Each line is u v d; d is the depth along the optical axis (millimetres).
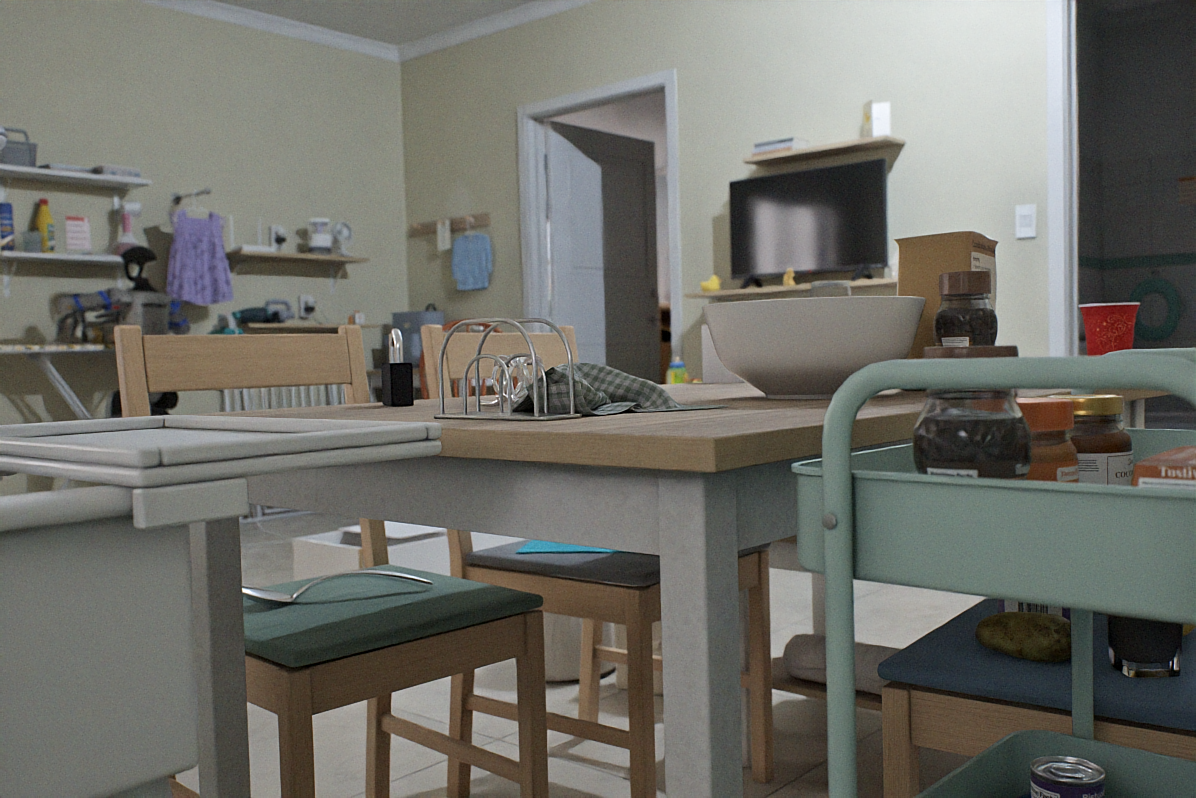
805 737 2236
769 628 2007
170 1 5260
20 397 4777
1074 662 989
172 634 677
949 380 613
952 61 4186
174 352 1636
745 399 1273
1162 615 561
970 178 4163
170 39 5283
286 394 5786
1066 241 3944
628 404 1051
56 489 4896
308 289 5884
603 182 6080
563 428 848
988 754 960
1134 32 5969
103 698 644
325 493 1084
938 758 2103
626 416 989
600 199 6062
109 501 626
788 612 3307
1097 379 559
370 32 5957
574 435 800
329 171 5979
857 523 678
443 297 6191
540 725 1573
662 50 5088
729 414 976
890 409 984
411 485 995
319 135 5928
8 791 605
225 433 931
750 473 830
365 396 1861
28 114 4792
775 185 4572
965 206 4182
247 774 1268
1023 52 4009
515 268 5799
